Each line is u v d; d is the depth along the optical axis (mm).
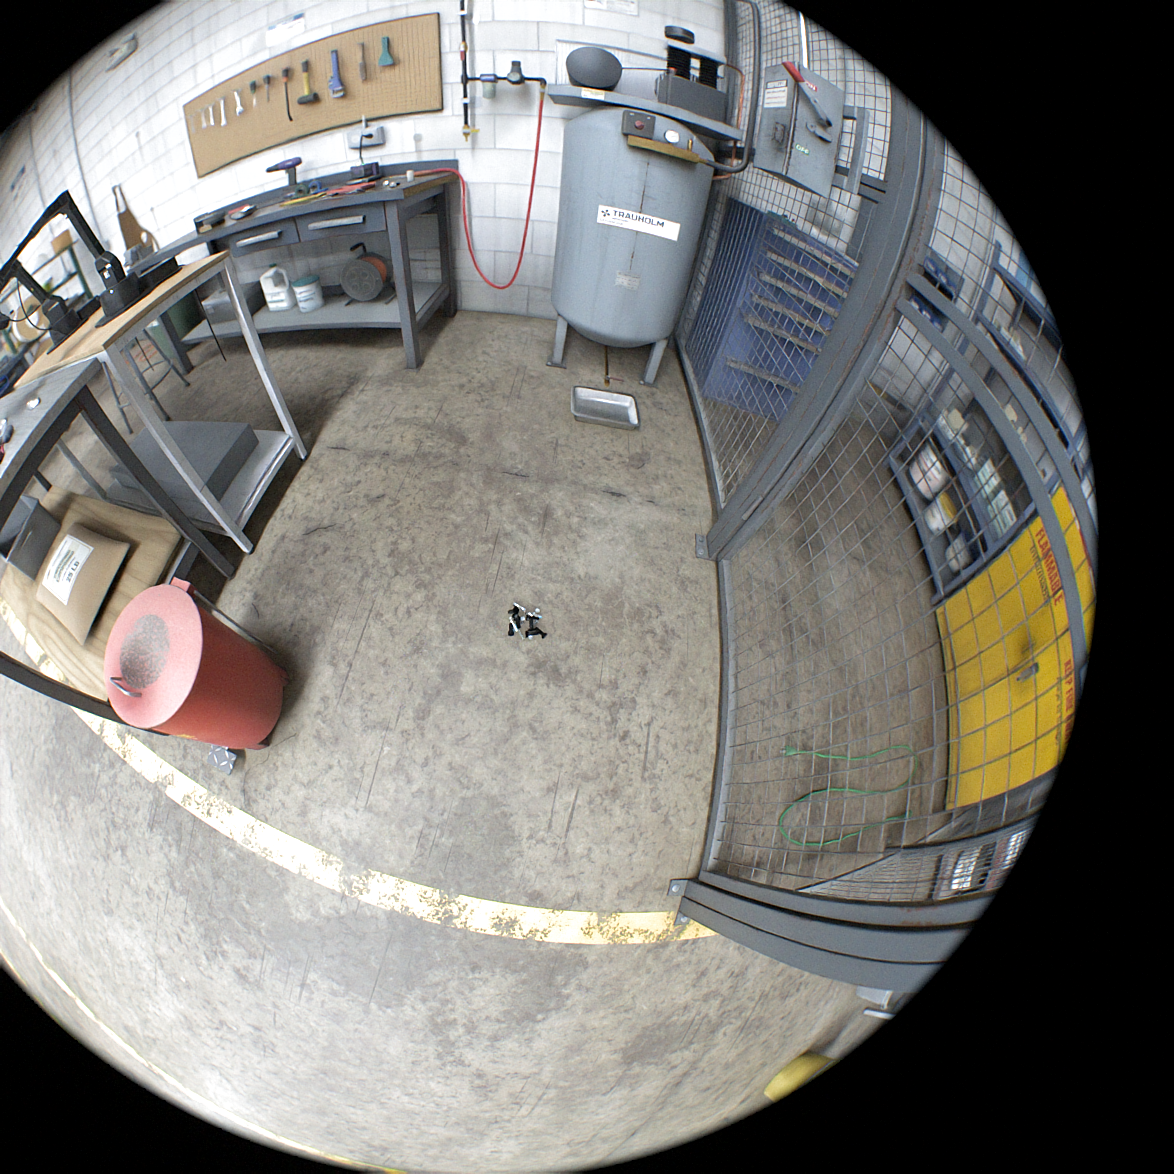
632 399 1548
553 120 1007
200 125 892
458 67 796
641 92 737
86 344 526
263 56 567
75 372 458
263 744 870
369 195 995
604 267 1176
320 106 970
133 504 1209
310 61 679
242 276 2013
